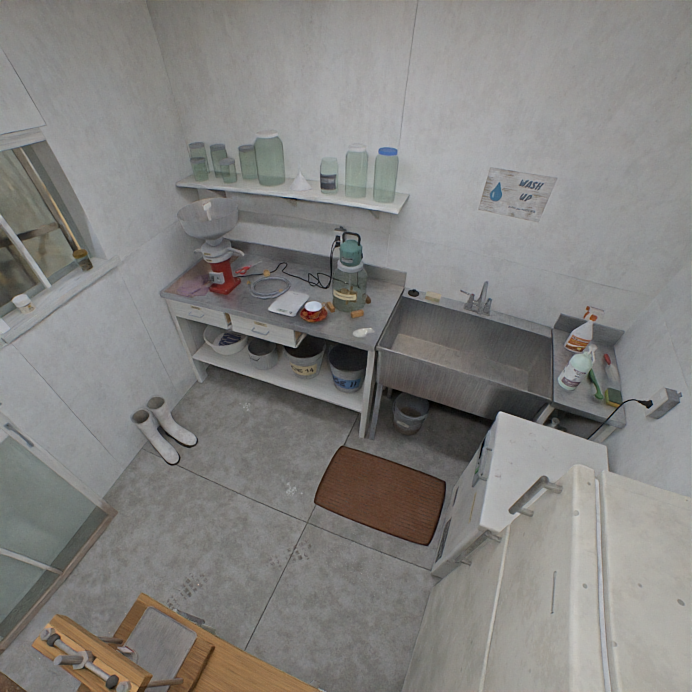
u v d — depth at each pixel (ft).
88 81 4.645
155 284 7.085
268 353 8.745
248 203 7.003
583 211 4.786
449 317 6.775
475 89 4.298
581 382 5.444
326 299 6.814
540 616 2.174
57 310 5.282
